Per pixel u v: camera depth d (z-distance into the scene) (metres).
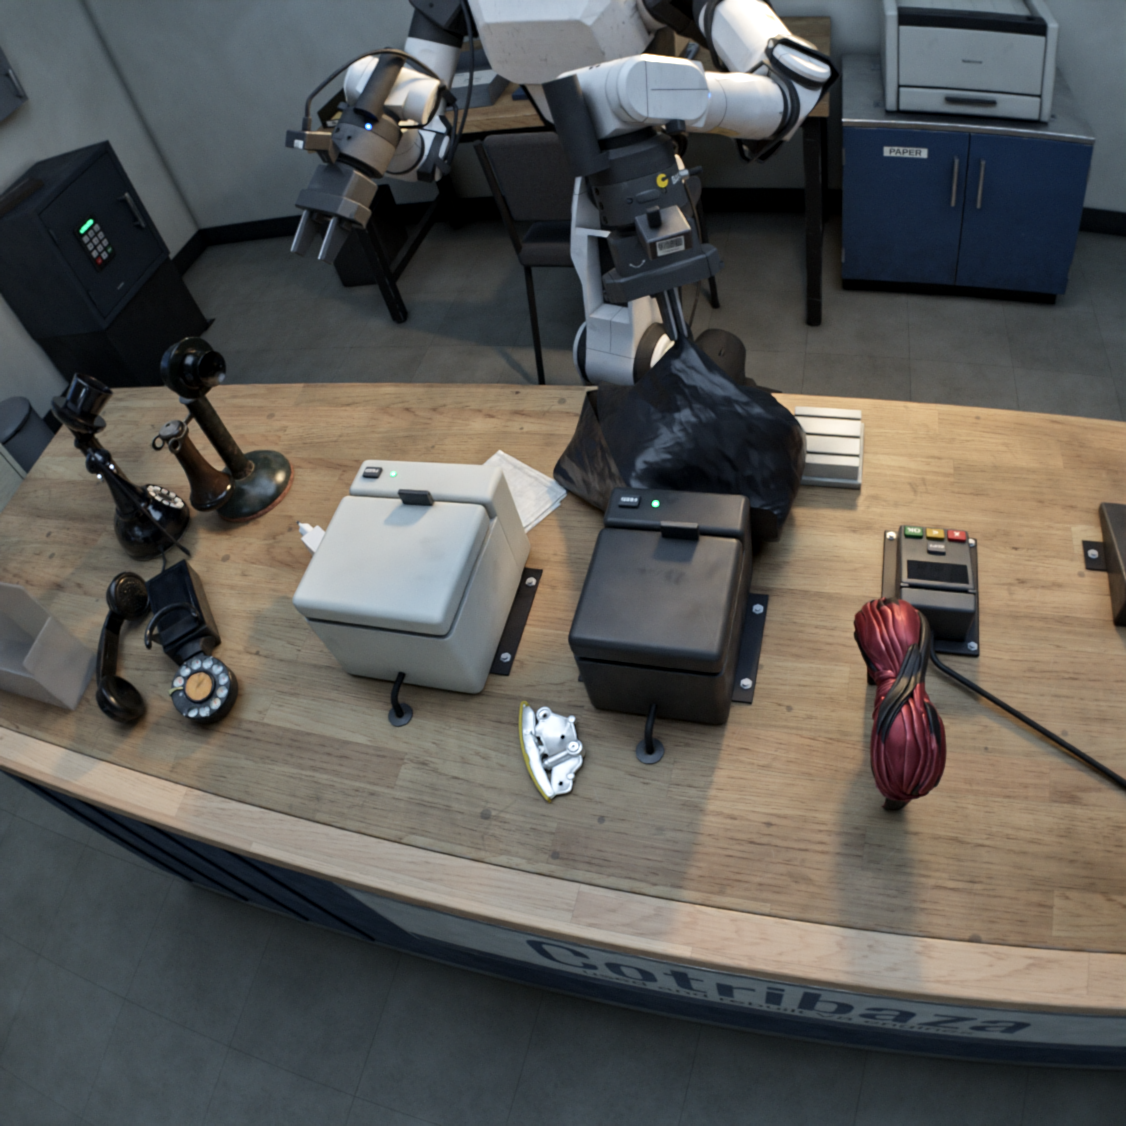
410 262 3.157
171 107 3.071
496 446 1.116
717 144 2.733
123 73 2.954
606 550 0.803
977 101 1.887
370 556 0.841
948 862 0.690
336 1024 1.552
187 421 1.030
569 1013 1.490
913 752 0.625
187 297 3.084
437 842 0.805
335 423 1.218
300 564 1.064
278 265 3.394
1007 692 0.770
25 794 2.037
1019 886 0.660
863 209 2.244
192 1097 1.494
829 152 2.635
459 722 0.881
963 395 2.192
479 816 0.813
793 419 0.901
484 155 1.915
